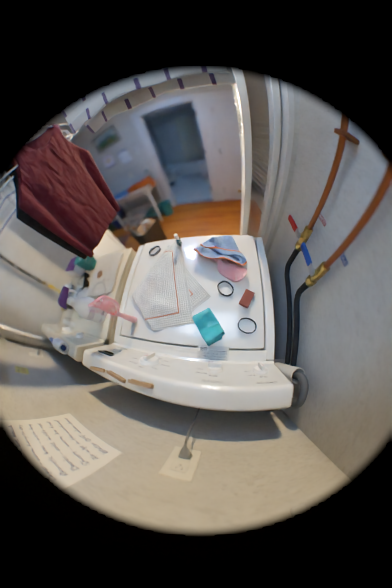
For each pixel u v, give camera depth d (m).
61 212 0.201
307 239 0.285
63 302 0.345
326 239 0.221
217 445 0.213
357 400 0.074
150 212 2.202
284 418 0.301
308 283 0.290
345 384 0.126
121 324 0.548
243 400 0.233
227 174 1.568
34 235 0.372
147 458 0.134
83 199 0.263
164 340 0.483
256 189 0.521
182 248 0.618
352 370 0.121
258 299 0.471
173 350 0.466
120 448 0.137
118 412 0.295
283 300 0.558
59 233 0.222
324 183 0.146
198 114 0.526
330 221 0.185
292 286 0.463
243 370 0.342
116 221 2.219
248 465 0.122
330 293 0.233
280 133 0.136
